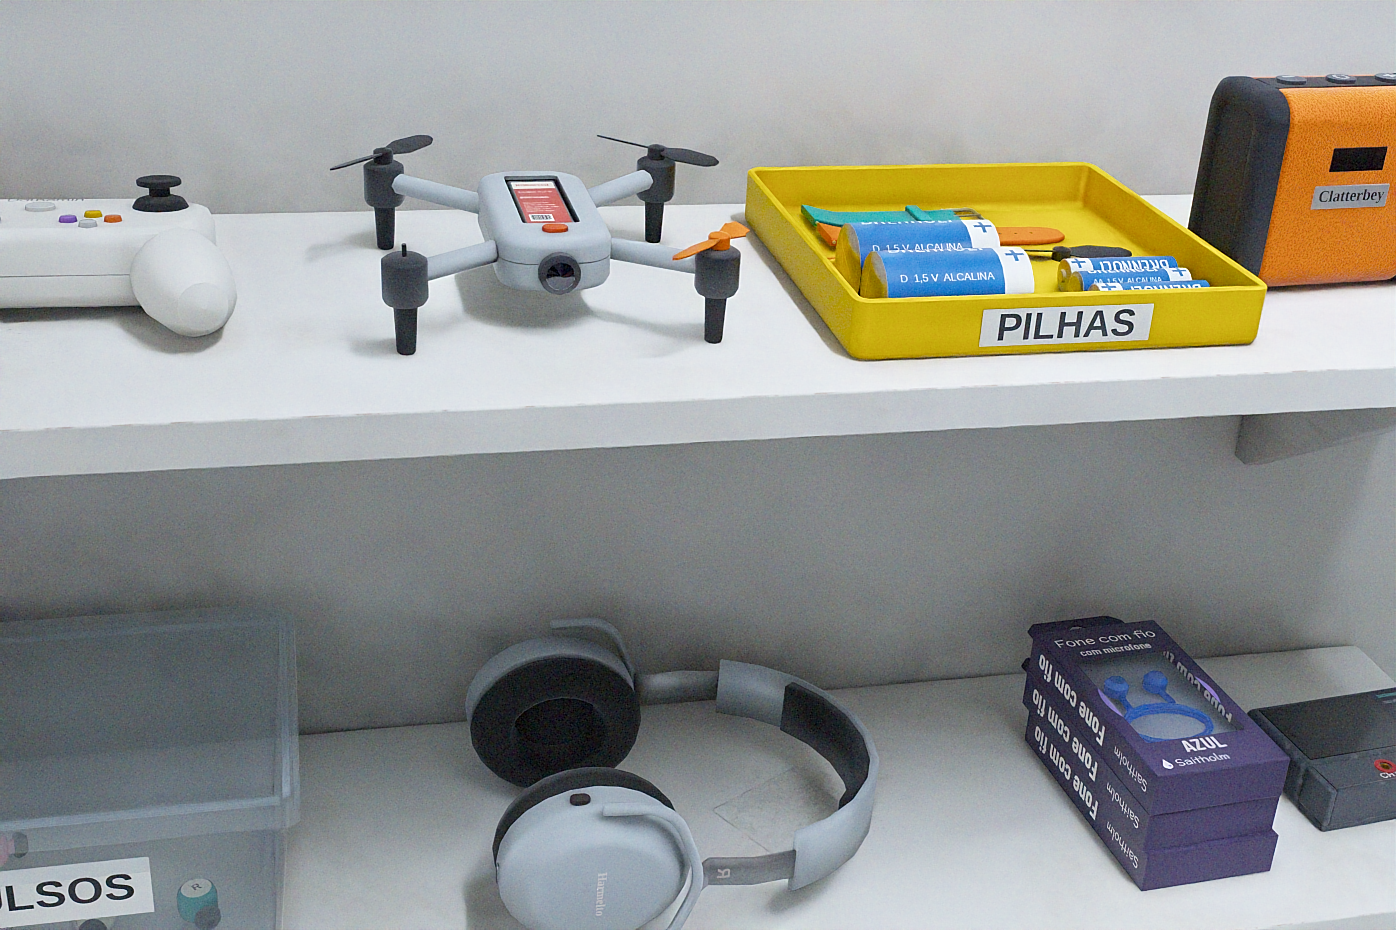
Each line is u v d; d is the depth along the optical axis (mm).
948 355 662
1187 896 819
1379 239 746
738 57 796
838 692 959
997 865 832
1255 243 729
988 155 845
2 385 597
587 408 610
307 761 878
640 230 780
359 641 885
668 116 801
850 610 945
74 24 726
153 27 734
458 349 646
